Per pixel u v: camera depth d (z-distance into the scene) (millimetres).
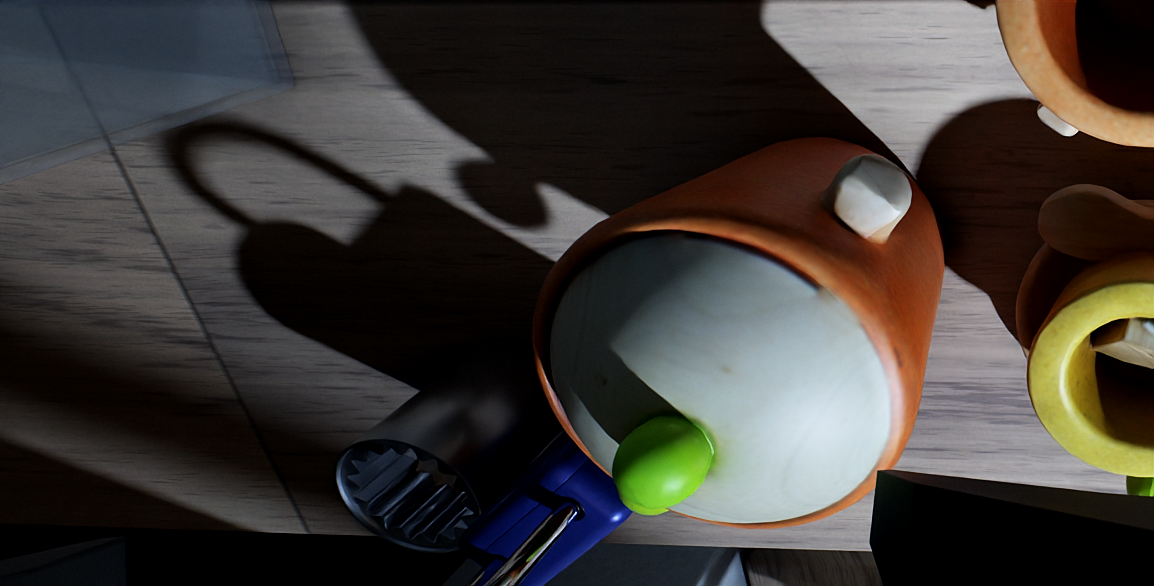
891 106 226
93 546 80
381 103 234
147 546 487
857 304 171
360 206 247
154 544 488
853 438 176
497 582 190
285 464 287
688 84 227
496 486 234
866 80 224
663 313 161
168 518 300
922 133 229
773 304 164
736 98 228
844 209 182
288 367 271
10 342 273
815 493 180
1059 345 210
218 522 299
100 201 251
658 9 219
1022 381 258
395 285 257
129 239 255
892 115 227
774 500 176
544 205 243
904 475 113
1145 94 187
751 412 163
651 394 161
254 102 236
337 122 237
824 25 219
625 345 161
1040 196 234
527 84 229
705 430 163
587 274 168
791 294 166
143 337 269
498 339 262
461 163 240
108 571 82
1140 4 203
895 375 177
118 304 265
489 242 249
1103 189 218
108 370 275
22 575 70
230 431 283
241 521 298
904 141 230
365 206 247
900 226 204
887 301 177
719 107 229
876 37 219
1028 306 235
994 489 99
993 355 255
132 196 250
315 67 231
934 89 224
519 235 248
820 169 200
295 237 252
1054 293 236
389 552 480
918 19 217
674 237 166
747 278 164
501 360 253
